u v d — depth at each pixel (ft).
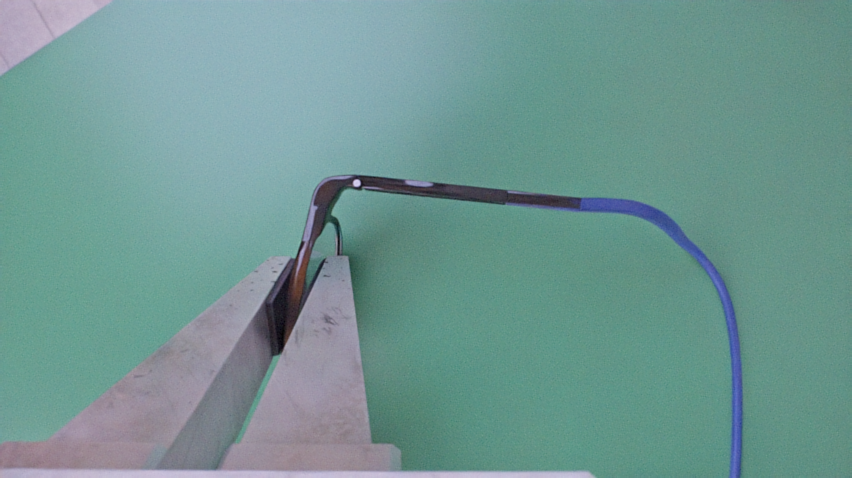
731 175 0.664
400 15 0.700
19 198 0.693
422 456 0.643
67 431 0.348
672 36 0.685
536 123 0.679
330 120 0.689
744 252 0.654
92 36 0.712
